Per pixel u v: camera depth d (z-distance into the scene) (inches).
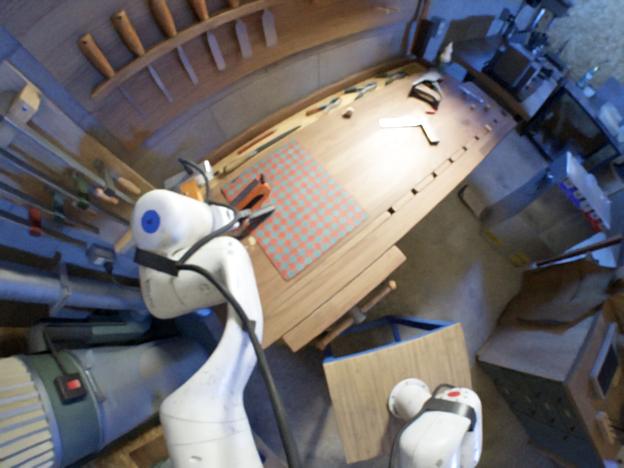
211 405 5.82
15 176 8.56
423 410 10.87
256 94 23.94
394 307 53.52
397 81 30.17
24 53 4.60
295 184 24.77
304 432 45.12
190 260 8.46
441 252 57.08
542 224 40.93
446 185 24.81
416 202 24.18
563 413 21.14
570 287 32.52
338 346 51.24
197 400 5.66
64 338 17.28
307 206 24.03
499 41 39.64
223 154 27.54
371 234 23.21
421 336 23.30
